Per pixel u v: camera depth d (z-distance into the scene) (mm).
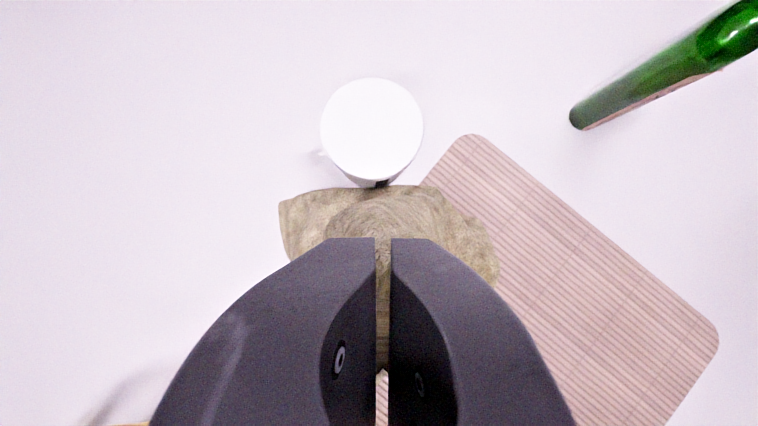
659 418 342
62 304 347
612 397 343
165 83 366
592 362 345
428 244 113
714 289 356
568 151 365
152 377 343
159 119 363
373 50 371
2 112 361
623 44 375
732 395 348
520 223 355
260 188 359
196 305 349
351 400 97
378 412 339
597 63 373
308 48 370
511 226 355
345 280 90
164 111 363
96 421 339
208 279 351
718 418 347
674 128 369
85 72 366
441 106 367
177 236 354
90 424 339
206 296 350
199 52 369
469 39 373
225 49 369
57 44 368
